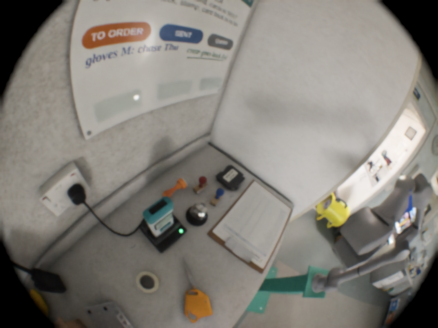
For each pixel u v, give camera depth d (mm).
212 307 265
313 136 424
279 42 311
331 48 230
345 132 345
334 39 204
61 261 165
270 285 703
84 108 150
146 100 263
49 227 145
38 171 104
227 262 371
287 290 542
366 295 821
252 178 629
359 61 195
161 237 323
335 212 1507
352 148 351
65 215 198
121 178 351
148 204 419
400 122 1160
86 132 178
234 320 245
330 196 1678
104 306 143
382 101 206
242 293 311
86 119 165
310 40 253
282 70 365
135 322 165
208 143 694
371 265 218
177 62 254
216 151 677
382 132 249
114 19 81
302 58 306
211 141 707
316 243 1472
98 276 212
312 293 399
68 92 110
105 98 177
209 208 478
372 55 148
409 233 111
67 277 145
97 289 183
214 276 333
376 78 184
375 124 259
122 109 225
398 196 127
